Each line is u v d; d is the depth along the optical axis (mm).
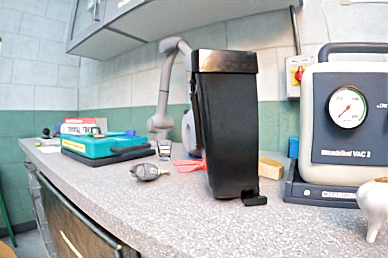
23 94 1202
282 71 663
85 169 426
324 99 229
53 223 460
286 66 587
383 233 119
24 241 992
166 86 790
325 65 235
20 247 907
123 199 277
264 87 709
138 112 1126
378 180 124
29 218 1175
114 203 260
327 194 216
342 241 135
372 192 118
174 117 967
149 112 1071
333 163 222
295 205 240
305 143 260
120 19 747
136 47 1126
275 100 687
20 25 1092
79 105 1634
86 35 894
